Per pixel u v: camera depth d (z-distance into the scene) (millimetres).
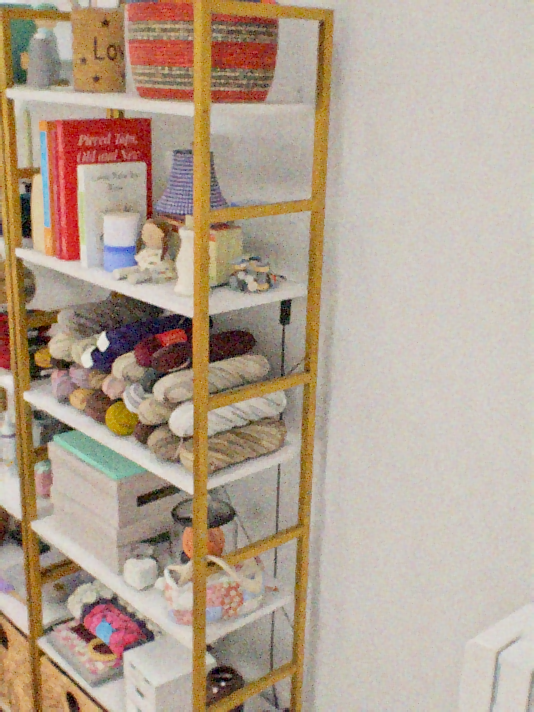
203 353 1607
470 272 1569
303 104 1651
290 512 2051
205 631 1789
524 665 1153
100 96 1728
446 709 1807
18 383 2168
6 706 2611
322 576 2011
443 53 1527
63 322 1976
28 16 1934
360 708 1999
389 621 1880
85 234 1856
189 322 1962
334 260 1803
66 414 2023
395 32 1591
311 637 2079
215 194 1616
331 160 1759
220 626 1861
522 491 1575
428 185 1600
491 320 1556
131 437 1911
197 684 1815
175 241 1843
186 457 1734
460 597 1725
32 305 2779
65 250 1925
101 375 1953
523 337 1515
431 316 1650
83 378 1997
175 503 2095
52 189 1930
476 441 1628
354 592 1943
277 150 1864
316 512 1985
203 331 1595
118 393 1897
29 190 2365
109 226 1813
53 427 2499
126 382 1898
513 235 1493
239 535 2211
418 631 1824
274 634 2181
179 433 1737
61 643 2304
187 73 1564
